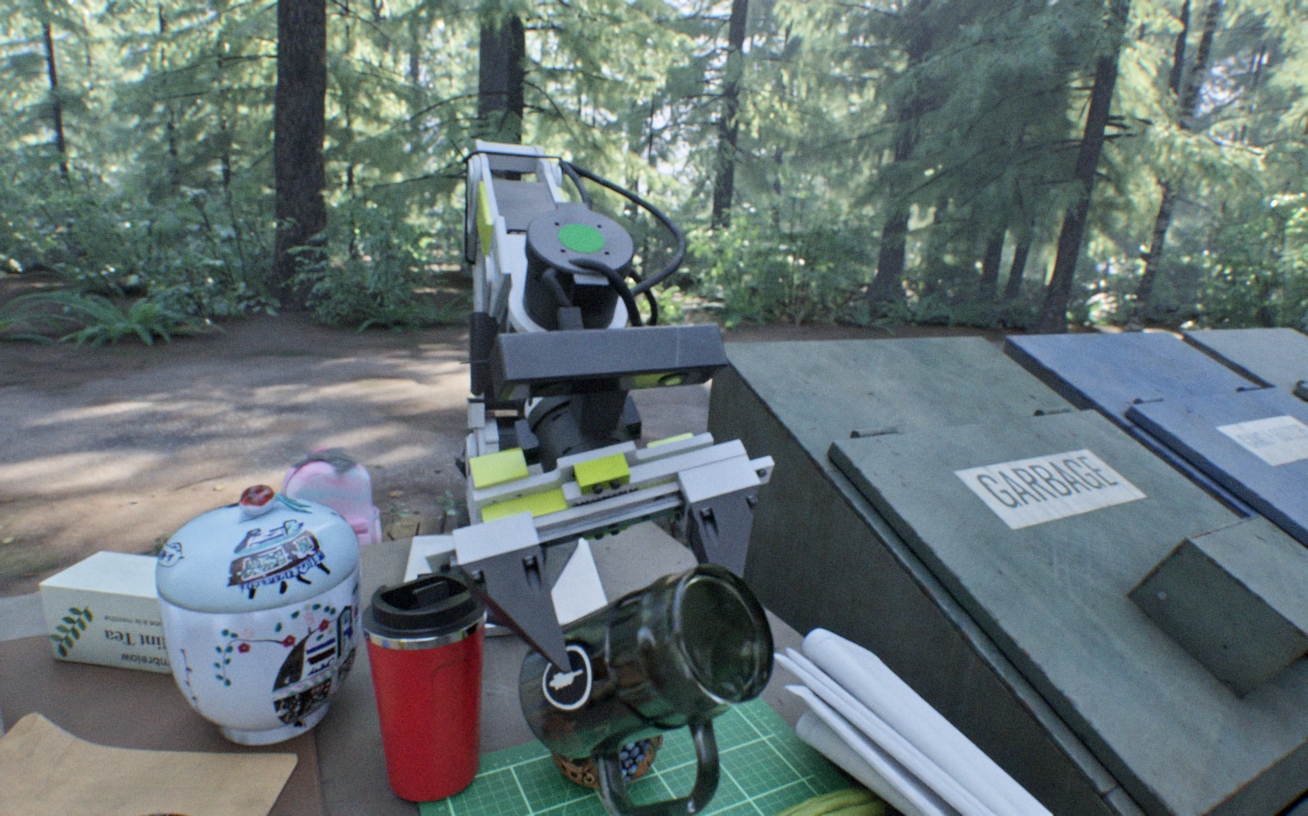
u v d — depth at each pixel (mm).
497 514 393
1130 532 890
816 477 884
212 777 506
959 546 778
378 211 9236
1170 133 10128
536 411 427
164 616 497
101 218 9720
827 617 884
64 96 14866
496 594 364
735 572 385
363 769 529
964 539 791
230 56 13650
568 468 393
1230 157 11232
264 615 488
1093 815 609
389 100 14943
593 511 398
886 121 17448
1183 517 954
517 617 362
